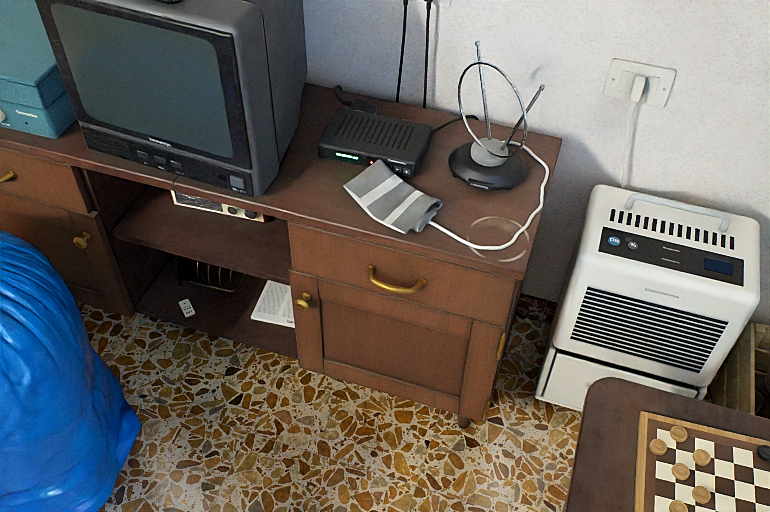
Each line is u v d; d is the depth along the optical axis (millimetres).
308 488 1624
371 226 1294
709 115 1402
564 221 1697
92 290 1735
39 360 1284
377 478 1643
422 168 1401
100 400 1570
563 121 1512
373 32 1506
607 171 1564
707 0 1256
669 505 1137
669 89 1382
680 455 1198
